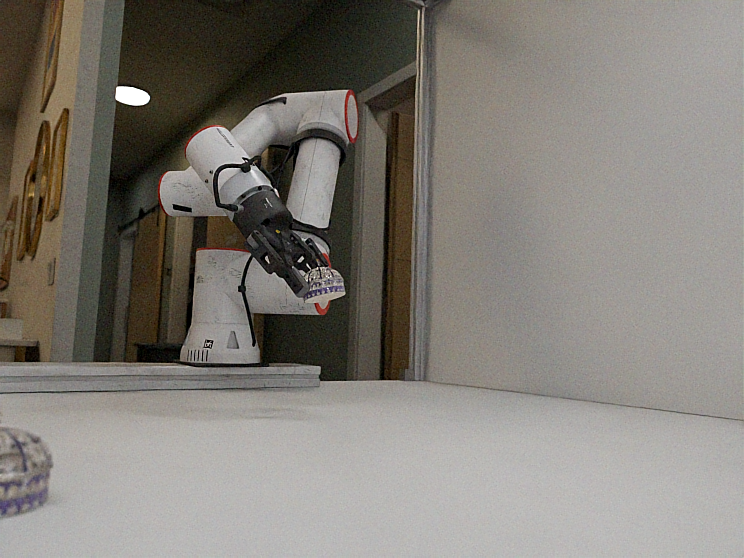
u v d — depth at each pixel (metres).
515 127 1.255
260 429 0.612
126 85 4.557
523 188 1.220
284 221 0.836
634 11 1.039
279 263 0.758
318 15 3.407
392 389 1.155
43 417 0.644
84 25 1.868
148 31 3.762
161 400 0.840
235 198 0.822
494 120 1.311
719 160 0.892
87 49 1.868
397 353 2.842
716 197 0.891
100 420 0.636
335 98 1.245
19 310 2.885
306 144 1.213
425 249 1.466
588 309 1.062
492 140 1.311
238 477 0.403
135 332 6.045
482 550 0.278
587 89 1.108
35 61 3.724
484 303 1.285
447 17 1.489
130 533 0.285
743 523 0.335
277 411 0.761
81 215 1.821
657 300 0.954
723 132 0.891
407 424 0.683
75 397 0.842
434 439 0.586
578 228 1.096
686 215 0.927
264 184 0.838
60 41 2.424
